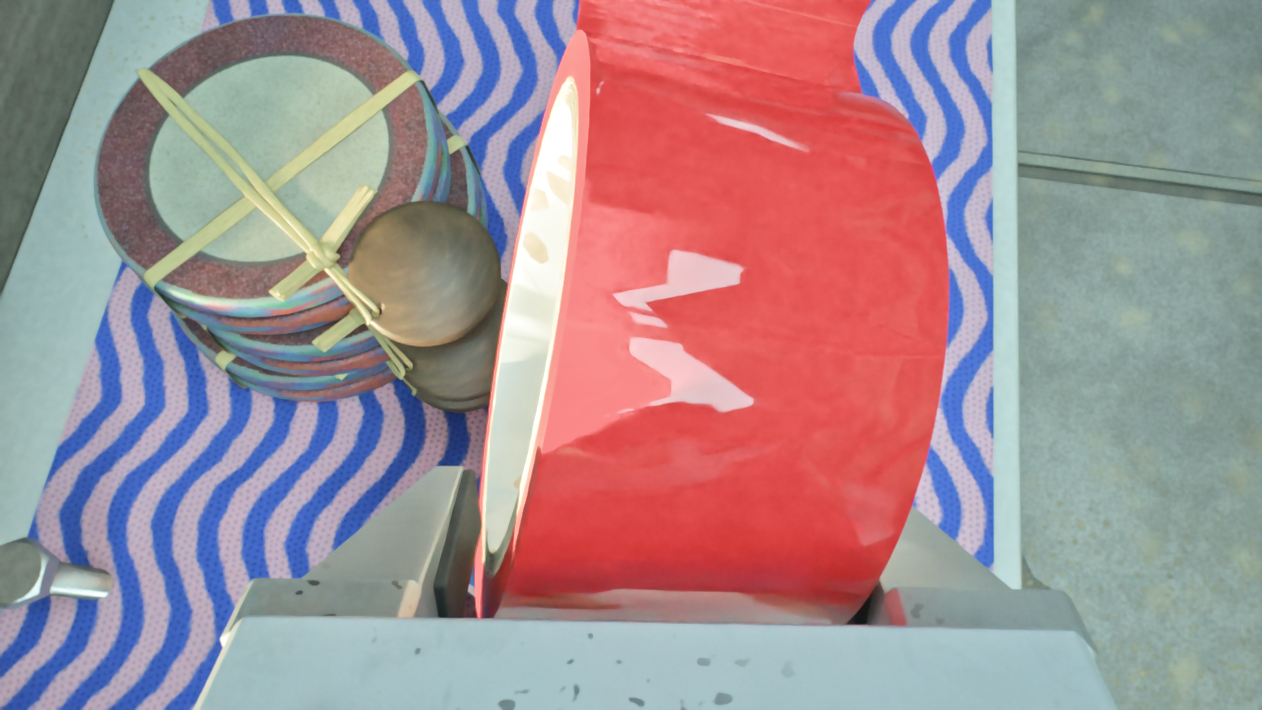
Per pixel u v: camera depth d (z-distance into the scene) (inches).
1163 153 53.91
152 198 10.46
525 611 5.09
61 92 13.64
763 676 3.80
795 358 4.51
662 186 4.53
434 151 10.66
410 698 3.75
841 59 6.36
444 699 3.75
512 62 14.32
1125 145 54.05
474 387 10.57
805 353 4.52
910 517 5.62
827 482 4.64
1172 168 53.58
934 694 3.72
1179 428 48.44
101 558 11.76
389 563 5.29
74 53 13.82
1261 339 50.16
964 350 12.87
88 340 12.79
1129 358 49.68
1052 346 49.85
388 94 10.88
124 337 12.75
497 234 13.35
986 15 14.77
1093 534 46.55
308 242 10.17
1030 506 46.97
